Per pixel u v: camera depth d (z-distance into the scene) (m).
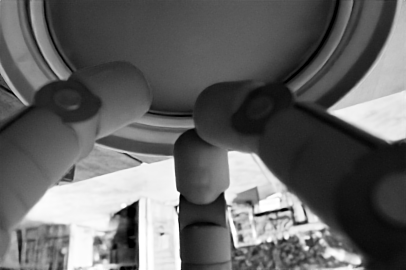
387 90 0.201
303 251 5.714
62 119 0.054
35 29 0.102
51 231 4.656
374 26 0.108
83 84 0.064
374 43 0.112
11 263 5.070
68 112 0.056
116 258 4.187
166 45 0.129
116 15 0.111
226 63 0.146
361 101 0.213
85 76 0.064
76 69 0.141
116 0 0.105
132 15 0.112
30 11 0.094
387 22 0.097
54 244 4.901
